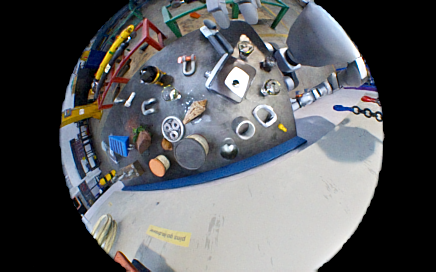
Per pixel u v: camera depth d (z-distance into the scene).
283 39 0.716
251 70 0.204
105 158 1.670
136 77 0.255
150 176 0.395
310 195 0.080
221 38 0.192
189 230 0.104
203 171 0.356
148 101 0.255
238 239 0.075
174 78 0.264
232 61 0.198
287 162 0.173
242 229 0.089
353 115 0.095
